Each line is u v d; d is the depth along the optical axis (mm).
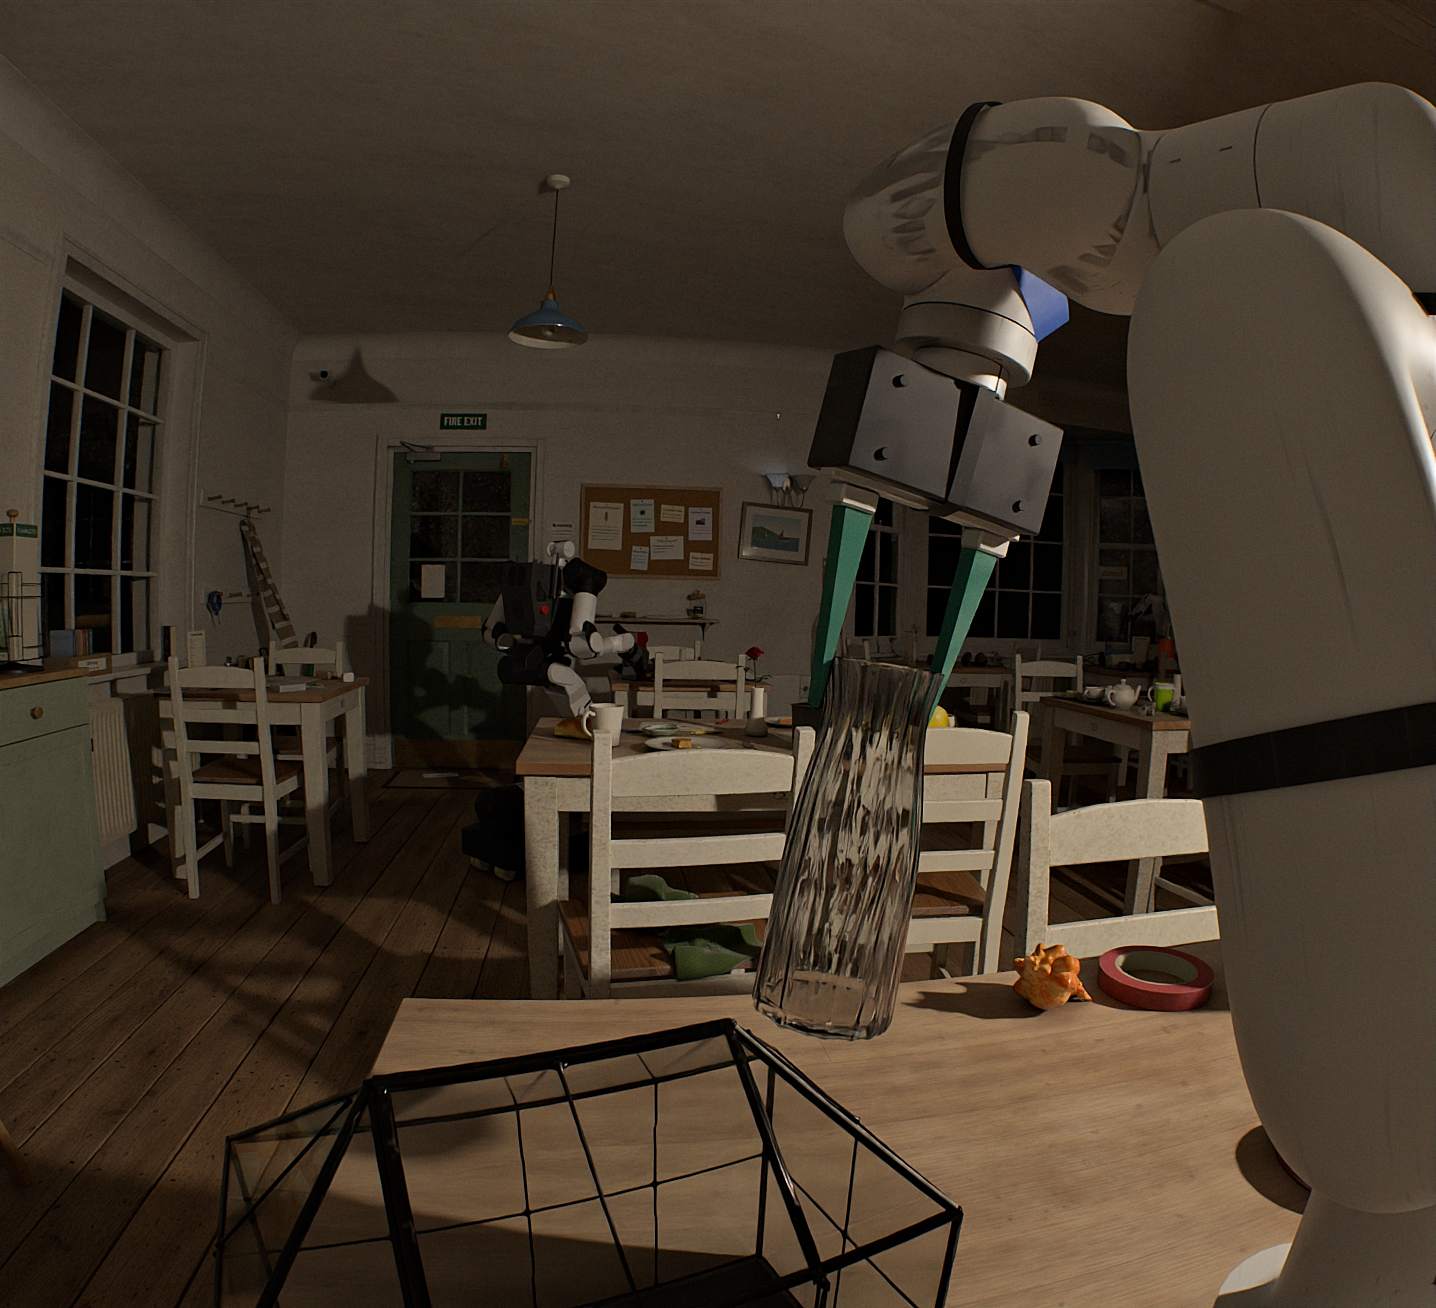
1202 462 178
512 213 3218
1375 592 143
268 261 3495
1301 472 155
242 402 4117
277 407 4643
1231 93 1954
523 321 2863
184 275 3251
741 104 2397
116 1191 1152
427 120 2427
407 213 3146
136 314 3019
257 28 1787
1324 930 148
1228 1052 572
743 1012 689
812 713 1962
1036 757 3575
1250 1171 421
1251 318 164
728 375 5212
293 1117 245
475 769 5203
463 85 2234
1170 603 200
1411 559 139
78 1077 1474
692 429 5211
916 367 395
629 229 3417
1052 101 283
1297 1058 153
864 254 392
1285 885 158
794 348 5158
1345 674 148
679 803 1857
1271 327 160
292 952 2323
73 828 2186
